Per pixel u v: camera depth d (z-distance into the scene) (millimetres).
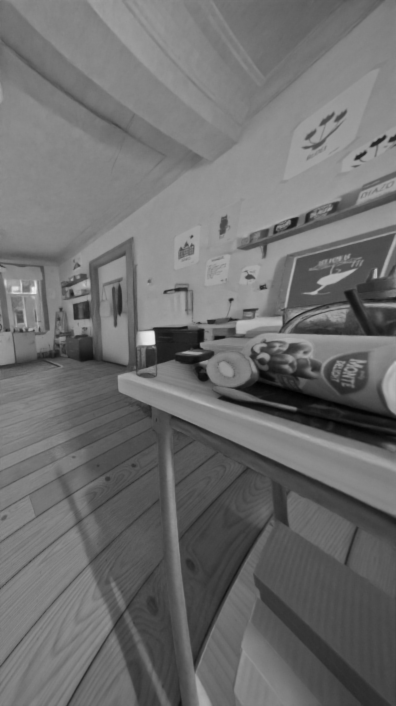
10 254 4512
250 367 248
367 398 195
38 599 722
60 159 2045
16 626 682
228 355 273
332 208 1467
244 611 539
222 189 2012
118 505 987
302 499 1027
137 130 1853
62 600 713
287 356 236
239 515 939
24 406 2215
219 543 841
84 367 3789
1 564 816
